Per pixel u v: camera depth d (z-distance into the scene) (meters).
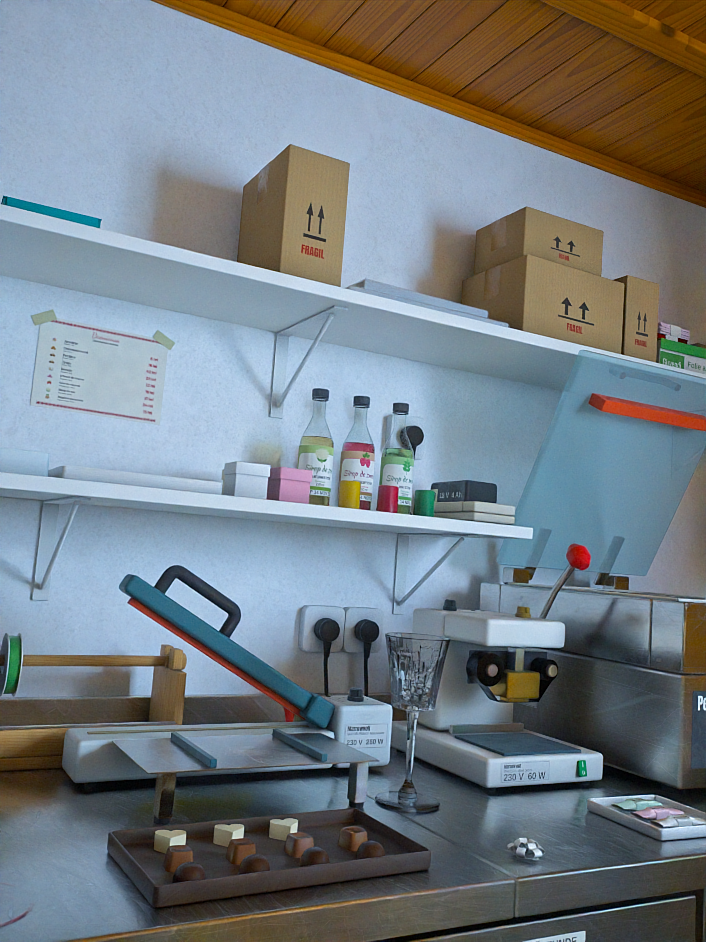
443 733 1.316
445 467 1.689
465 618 1.290
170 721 1.217
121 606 1.376
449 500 1.526
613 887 0.911
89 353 1.372
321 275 1.330
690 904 0.966
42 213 1.175
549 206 1.854
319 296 1.300
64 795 1.017
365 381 1.613
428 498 1.413
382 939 0.794
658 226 2.010
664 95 1.679
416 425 1.639
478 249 1.689
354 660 1.571
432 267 1.700
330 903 0.758
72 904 0.718
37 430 1.330
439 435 1.687
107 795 1.028
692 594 2.000
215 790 1.081
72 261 1.224
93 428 1.370
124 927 0.682
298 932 0.740
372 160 1.646
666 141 1.850
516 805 1.115
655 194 2.011
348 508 1.298
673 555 1.977
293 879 0.781
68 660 1.229
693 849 0.991
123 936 0.672
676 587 1.976
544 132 1.839
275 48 1.561
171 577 1.143
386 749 1.243
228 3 1.494
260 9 1.503
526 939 0.857
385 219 1.653
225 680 1.452
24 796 1.003
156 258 1.184
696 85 1.639
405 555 1.629
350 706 1.223
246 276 1.238
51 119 1.366
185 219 1.462
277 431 1.522
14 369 1.319
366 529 1.571
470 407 1.726
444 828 0.994
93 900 0.728
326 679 1.501
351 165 1.624
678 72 1.601
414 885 0.812
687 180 2.021
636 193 1.982
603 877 0.906
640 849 0.975
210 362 1.469
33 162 1.349
